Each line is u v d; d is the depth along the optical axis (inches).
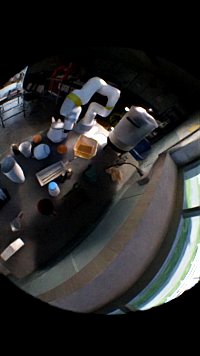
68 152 22.51
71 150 23.13
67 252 12.37
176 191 13.66
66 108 12.03
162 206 9.84
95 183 22.18
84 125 24.61
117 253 5.55
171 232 8.12
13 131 37.40
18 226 9.76
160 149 31.79
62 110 12.36
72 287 2.78
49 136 18.67
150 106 96.24
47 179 17.76
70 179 20.36
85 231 17.42
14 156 14.73
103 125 56.67
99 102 59.59
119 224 11.82
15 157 14.85
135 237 6.64
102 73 74.09
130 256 5.69
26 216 12.77
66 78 38.27
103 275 4.06
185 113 65.52
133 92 91.52
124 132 19.43
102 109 19.02
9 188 12.37
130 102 97.46
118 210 16.26
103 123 57.83
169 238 7.56
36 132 47.69
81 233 17.72
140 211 9.03
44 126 52.28
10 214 10.71
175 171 16.95
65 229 15.81
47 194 16.77
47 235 13.48
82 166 22.95
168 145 26.69
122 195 22.06
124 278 4.36
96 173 24.06
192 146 13.22
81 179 21.61
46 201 15.64
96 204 21.02
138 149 51.83
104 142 29.31
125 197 19.45
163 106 82.64
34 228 12.70
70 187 19.72
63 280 4.73
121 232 8.05
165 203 10.40
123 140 21.31
